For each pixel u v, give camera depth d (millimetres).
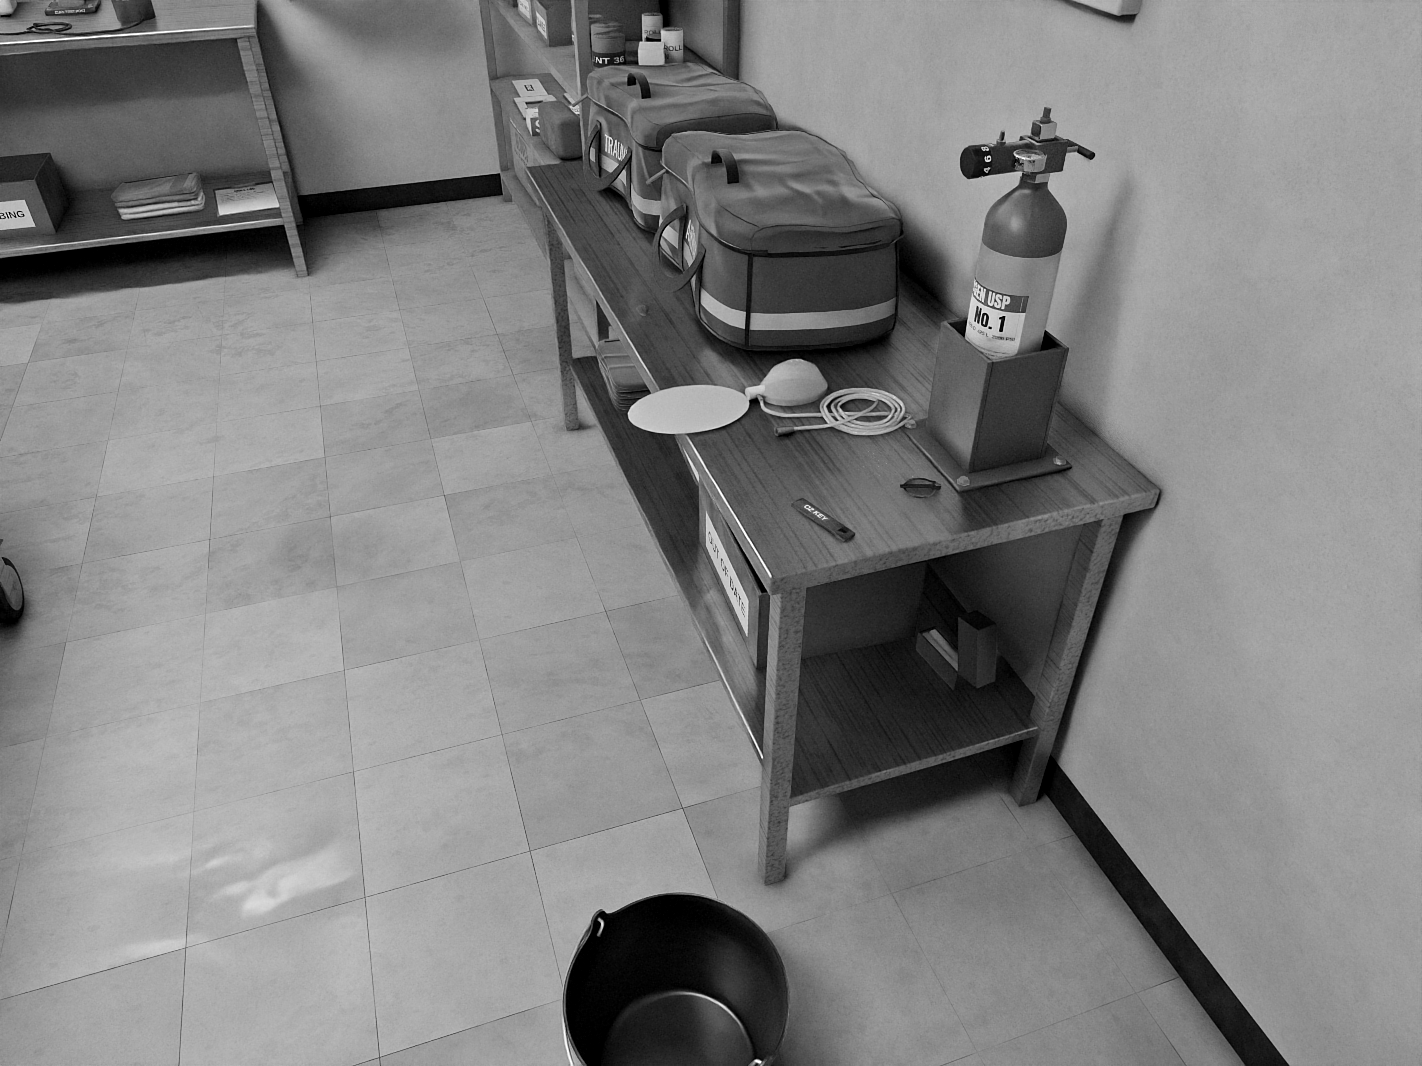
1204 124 1361
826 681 2021
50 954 1813
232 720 2239
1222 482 1458
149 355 3529
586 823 2029
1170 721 1670
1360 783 1334
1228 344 1397
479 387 3360
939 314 2040
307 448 3077
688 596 2218
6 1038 1698
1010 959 1806
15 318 3748
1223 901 1635
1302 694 1396
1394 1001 1352
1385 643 1256
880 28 2102
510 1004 1743
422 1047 1686
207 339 3621
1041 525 1532
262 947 1824
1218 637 1527
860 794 2084
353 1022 1719
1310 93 1204
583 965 1596
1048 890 1913
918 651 2082
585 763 2146
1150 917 1829
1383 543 1231
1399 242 1136
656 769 2134
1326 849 1411
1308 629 1364
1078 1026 1714
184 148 4200
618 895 1905
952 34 1865
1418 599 1202
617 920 1638
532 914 1874
